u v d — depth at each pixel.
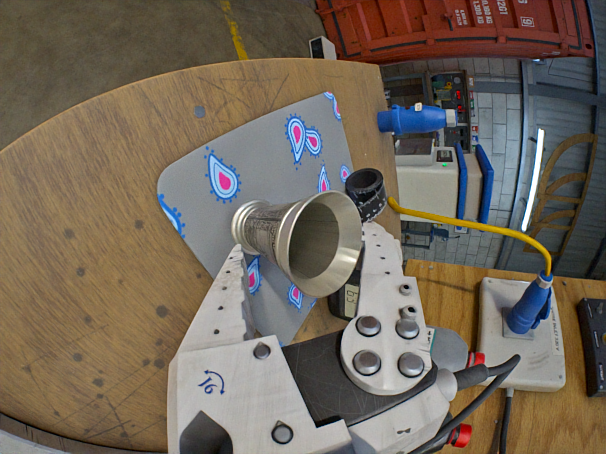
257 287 0.163
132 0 0.434
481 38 1.032
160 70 0.678
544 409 0.186
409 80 2.533
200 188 0.117
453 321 0.450
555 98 1.497
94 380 0.066
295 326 0.209
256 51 1.085
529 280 0.430
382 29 1.443
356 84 0.291
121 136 0.078
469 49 1.503
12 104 0.222
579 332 0.245
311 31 1.497
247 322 0.074
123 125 0.077
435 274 0.585
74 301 0.064
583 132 1.414
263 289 0.168
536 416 0.187
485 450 0.195
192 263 0.120
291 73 0.172
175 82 0.094
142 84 0.079
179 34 0.685
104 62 0.471
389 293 0.058
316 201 0.092
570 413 0.139
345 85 0.261
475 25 0.990
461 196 0.572
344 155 0.264
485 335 0.348
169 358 0.106
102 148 0.071
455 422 0.051
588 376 0.159
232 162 0.134
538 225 2.502
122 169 0.081
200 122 0.113
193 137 0.111
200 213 0.119
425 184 0.627
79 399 0.055
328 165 0.233
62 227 0.060
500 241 3.110
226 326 0.062
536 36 0.713
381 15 1.342
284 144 0.172
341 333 0.057
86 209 0.069
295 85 0.178
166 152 0.099
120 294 0.084
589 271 2.132
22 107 0.261
